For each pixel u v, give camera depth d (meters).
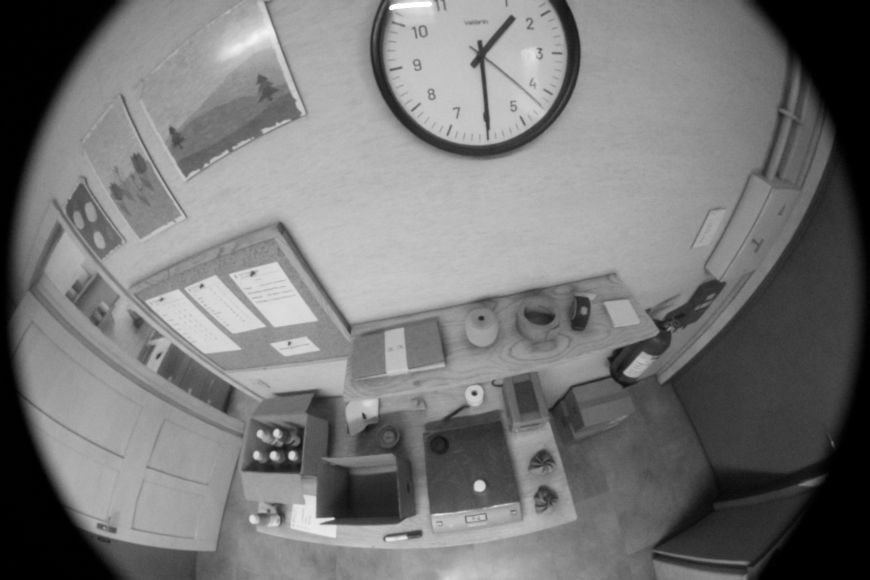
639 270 0.656
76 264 0.897
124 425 0.785
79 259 0.928
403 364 0.540
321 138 0.345
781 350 0.594
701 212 0.506
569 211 0.492
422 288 0.614
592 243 0.563
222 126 0.288
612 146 0.388
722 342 1.011
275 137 0.328
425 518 0.675
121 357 0.898
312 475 0.724
